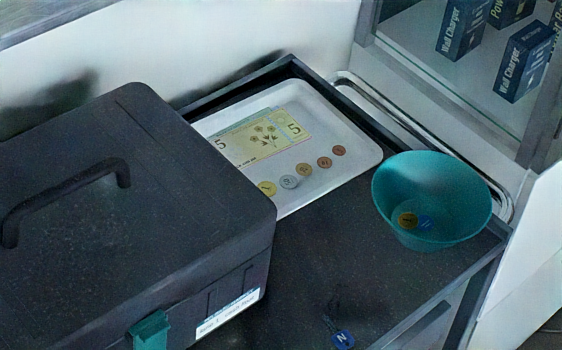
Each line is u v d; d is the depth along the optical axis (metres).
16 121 1.146
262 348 1.047
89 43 1.166
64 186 0.952
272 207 1.020
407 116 1.401
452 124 1.476
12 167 1.025
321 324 1.080
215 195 1.022
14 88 1.116
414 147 1.562
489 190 1.307
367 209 1.225
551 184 1.448
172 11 1.242
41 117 1.173
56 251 0.943
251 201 1.022
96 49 1.180
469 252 1.182
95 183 1.020
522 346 2.073
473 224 1.170
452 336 1.332
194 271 0.953
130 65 1.239
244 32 1.373
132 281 0.925
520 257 1.551
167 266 0.944
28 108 1.150
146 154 1.061
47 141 1.061
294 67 1.421
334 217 1.210
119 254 0.949
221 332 1.058
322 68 1.572
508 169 1.415
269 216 1.010
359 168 1.251
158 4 1.216
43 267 0.926
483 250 1.187
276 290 1.112
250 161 1.262
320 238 1.181
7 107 1.124
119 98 1.125
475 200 1.197
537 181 1.386
